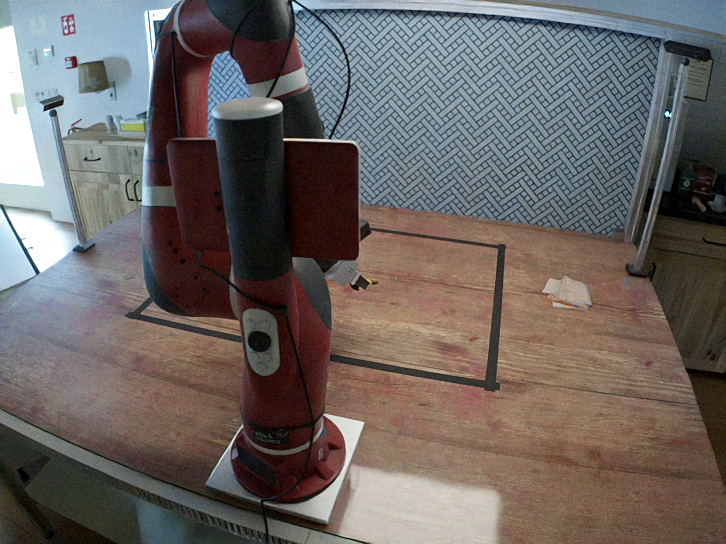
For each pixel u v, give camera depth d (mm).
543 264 1472
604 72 1398
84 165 2827
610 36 1337
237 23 591
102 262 1459
